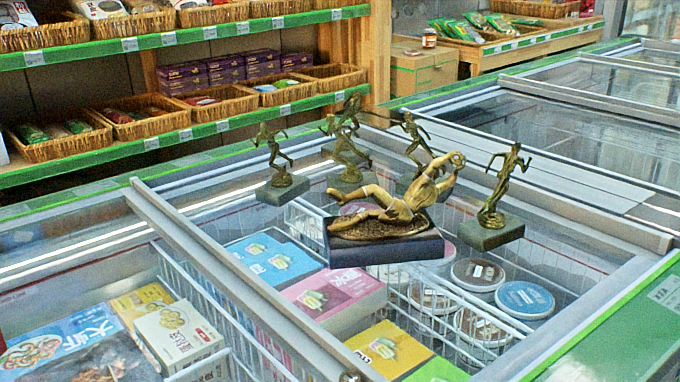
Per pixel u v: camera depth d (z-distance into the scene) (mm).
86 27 1952
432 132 1348
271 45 2957
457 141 1287
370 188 878
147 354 916
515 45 3148
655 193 1024
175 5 2237
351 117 1238
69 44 1942
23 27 1916
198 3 2274
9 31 1807
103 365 639
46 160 2016
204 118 2373
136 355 664
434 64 2945
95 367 632
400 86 2964
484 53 2999
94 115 2260
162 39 2119
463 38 3122
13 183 1953
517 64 3689
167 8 2186
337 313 929
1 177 1923
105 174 2456
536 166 1150
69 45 1924
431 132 1347
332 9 2573
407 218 893
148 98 2554
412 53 2928
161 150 2712
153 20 2091
